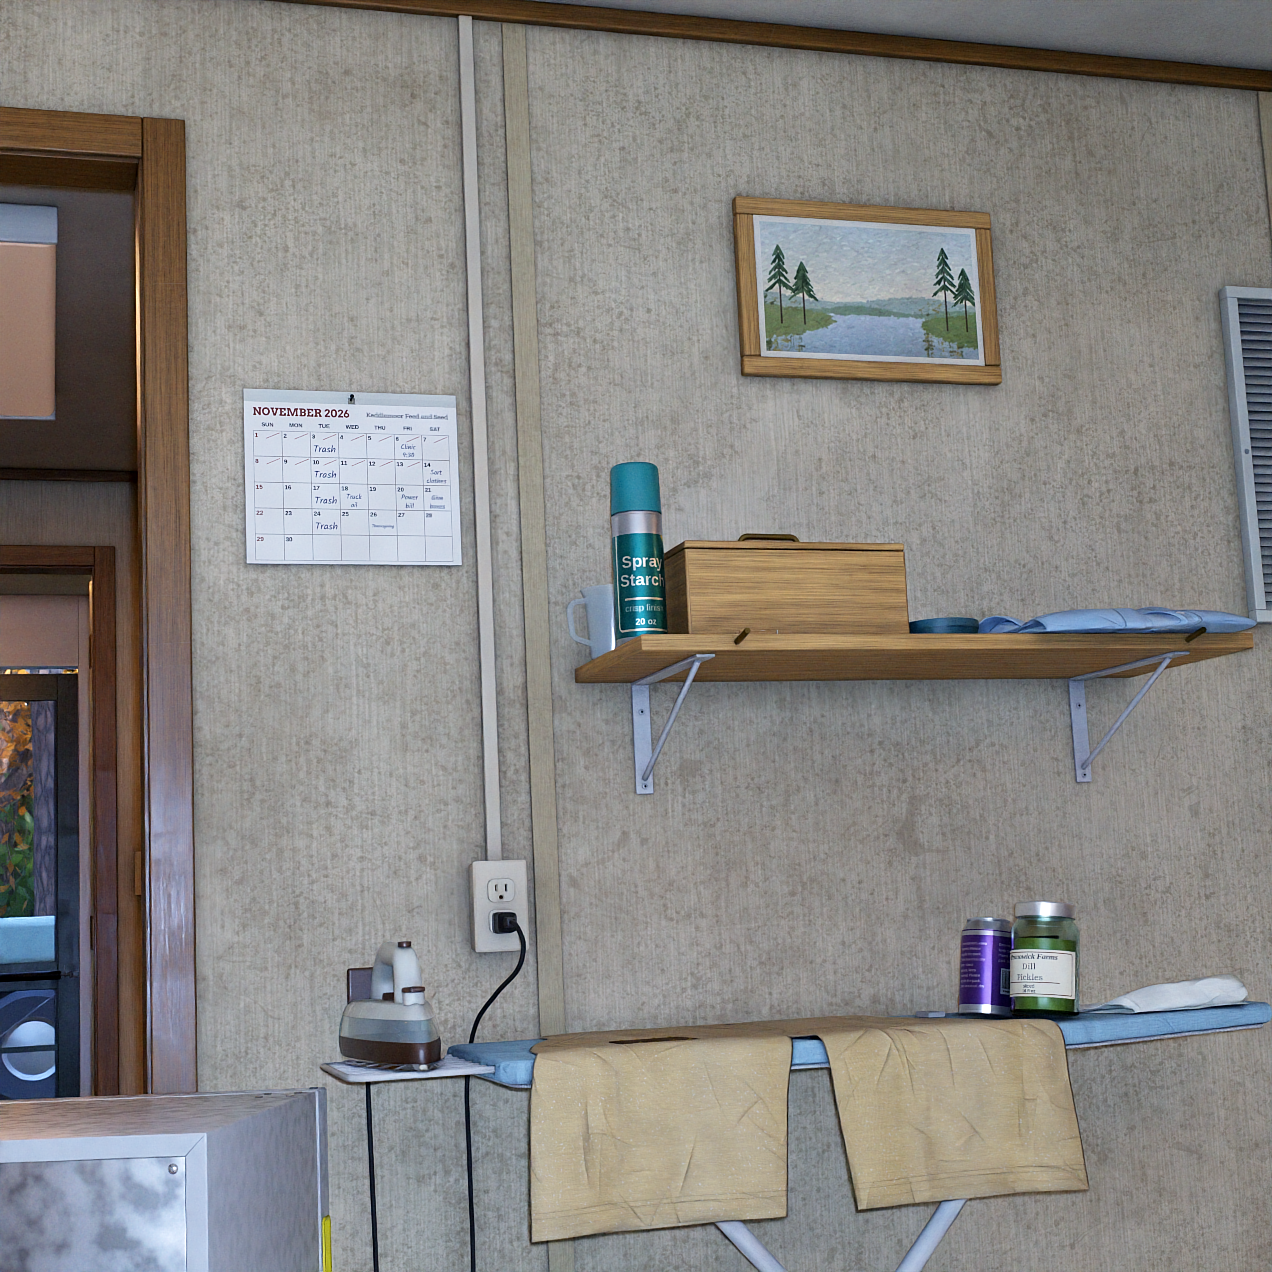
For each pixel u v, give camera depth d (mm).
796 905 2635
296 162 2591
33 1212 1740
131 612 5286
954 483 2802
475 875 2475
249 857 2436
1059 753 2784
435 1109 2455
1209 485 2925
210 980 2400
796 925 2631
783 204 2767
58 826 7157
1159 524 2890
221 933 2413
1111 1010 2480
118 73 2540
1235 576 2914
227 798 2440
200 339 2518
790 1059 2185
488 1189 2459
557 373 2652
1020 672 2702
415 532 2554
